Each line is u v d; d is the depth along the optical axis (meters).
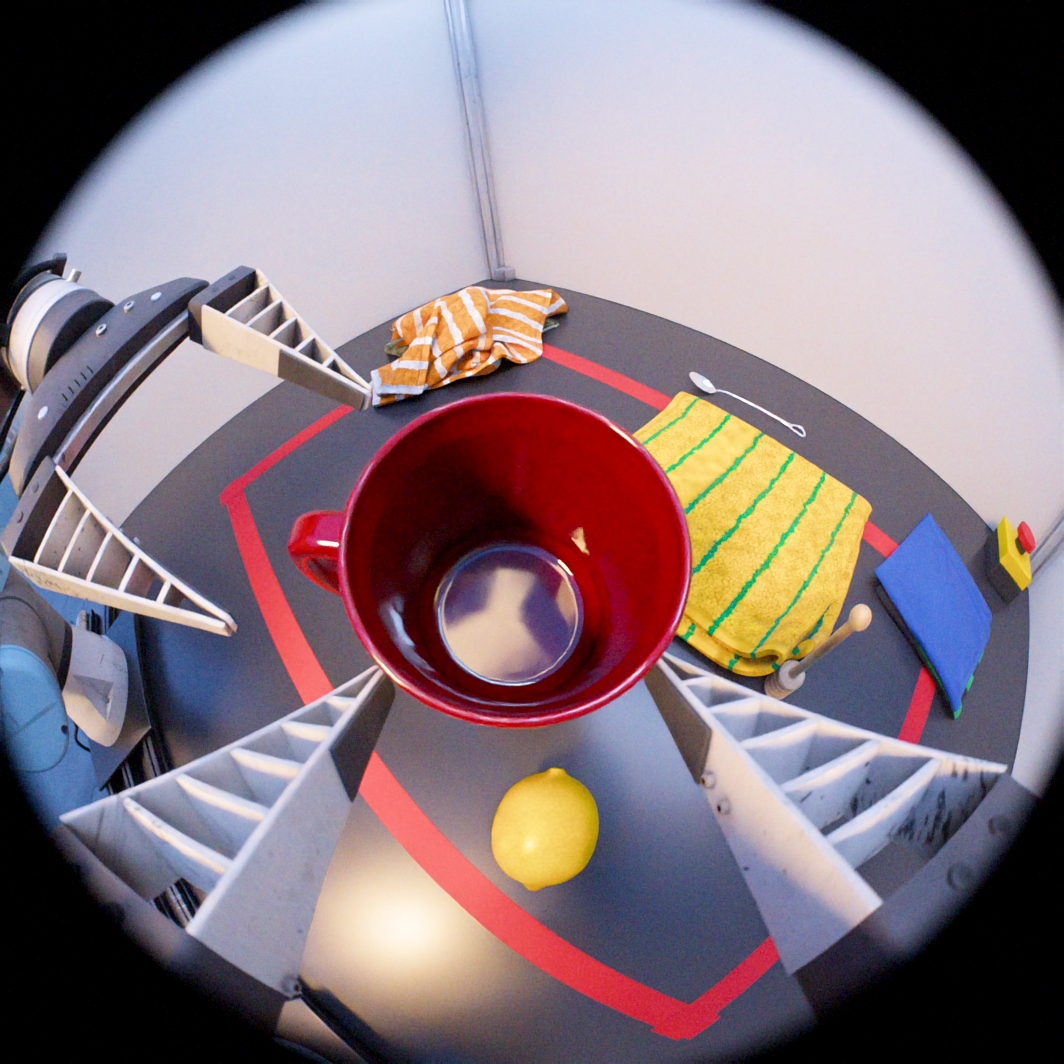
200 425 0.479
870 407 0.365
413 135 0.405
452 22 0.193
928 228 0.137
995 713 0.128
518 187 0.531
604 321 0.544
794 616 0.217
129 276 0.225
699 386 0.418
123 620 0.261
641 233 0.461
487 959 0.127
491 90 0.359
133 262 0.216
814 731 0.056
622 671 0.086
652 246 0.466
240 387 0.506
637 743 0.215
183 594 0.080
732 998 0.072
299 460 0.413
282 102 0.199
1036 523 0.159
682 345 0.488
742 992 0.074
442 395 0.452
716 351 0.477
